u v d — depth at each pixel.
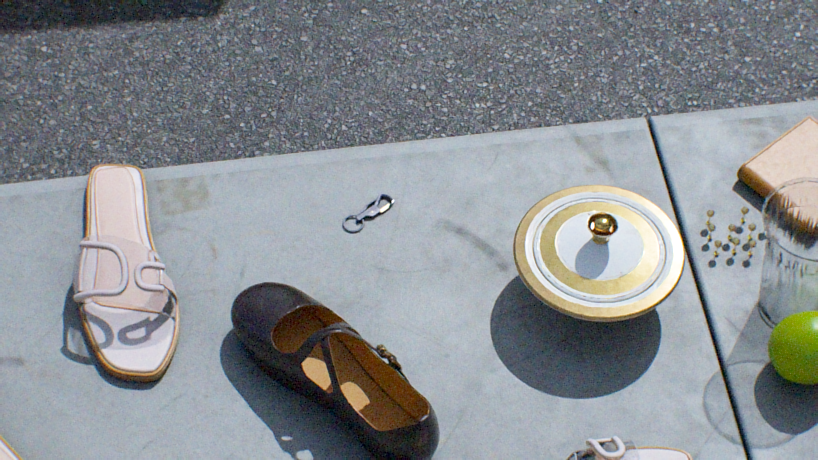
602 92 3.088
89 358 1.850
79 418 1.808
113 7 3.192
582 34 3.167
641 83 3.101
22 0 3.200
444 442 1.798
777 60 3.138
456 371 1.847
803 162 1.988
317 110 3.055
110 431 1.799
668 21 3.188
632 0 3.217
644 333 1.877
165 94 3.073
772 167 1.983
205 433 1.800
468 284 1.911
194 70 3.105
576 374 1.847
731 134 2.038
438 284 1.911
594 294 1.828
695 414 1.820
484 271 1.921
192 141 3.012
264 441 1.795
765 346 1.869
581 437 1.803
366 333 1.873
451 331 1.876
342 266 1.923
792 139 2.008
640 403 1.827
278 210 1.966
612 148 2.023
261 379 1.838
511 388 1.836
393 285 1.909
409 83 3.094
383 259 1.929
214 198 1.974
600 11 3.200
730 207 1.976
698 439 1.803
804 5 3.218
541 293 1.831
